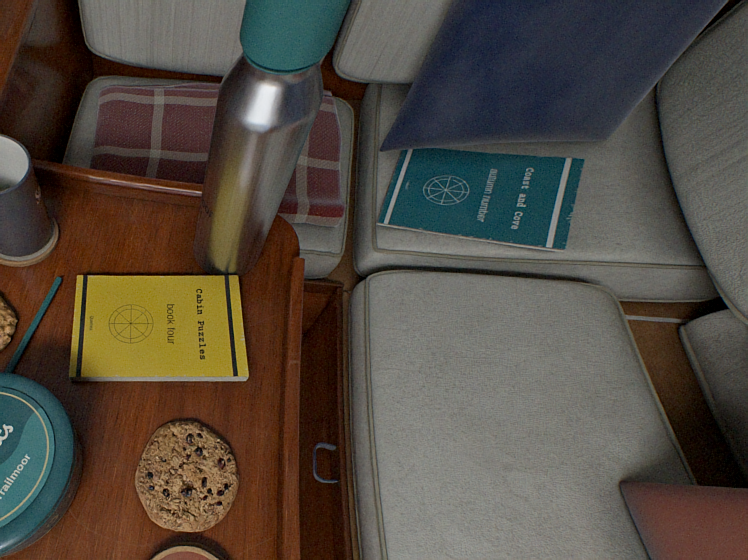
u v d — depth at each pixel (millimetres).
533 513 643
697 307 921
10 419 352
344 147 982
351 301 875
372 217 910
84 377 429
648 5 772
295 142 343
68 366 446
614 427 699
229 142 347
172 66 1010
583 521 642
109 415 424
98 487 395
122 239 518
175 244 515
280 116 322
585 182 886
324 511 840
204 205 423
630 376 744
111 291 472
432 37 920
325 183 900
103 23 982
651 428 709
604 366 743
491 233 844
